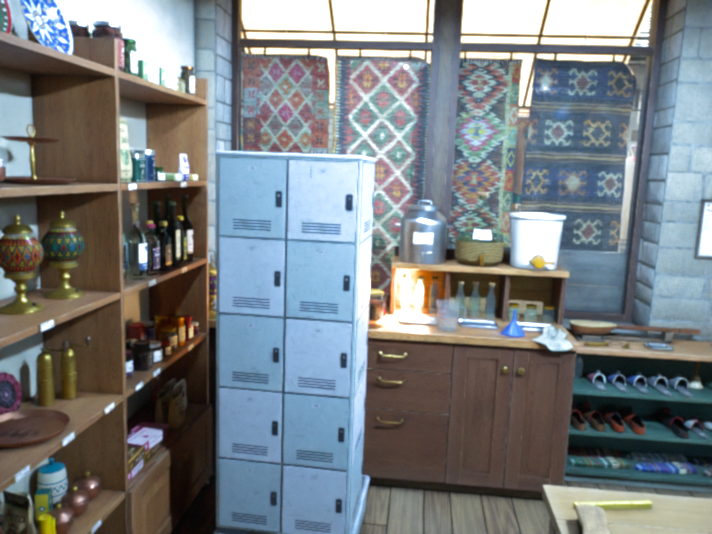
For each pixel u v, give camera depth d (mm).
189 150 2945
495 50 3629
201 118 2915
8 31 1706
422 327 3154
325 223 2258
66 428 1925
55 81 2065
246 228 2304
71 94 2067
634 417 3556
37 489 2169
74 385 2159
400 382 3071
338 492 2417
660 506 1695
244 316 2360
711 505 1711
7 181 1782
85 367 2220
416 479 3187
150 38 2959
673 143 3341
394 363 3101
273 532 2490
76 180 2112
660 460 3485
